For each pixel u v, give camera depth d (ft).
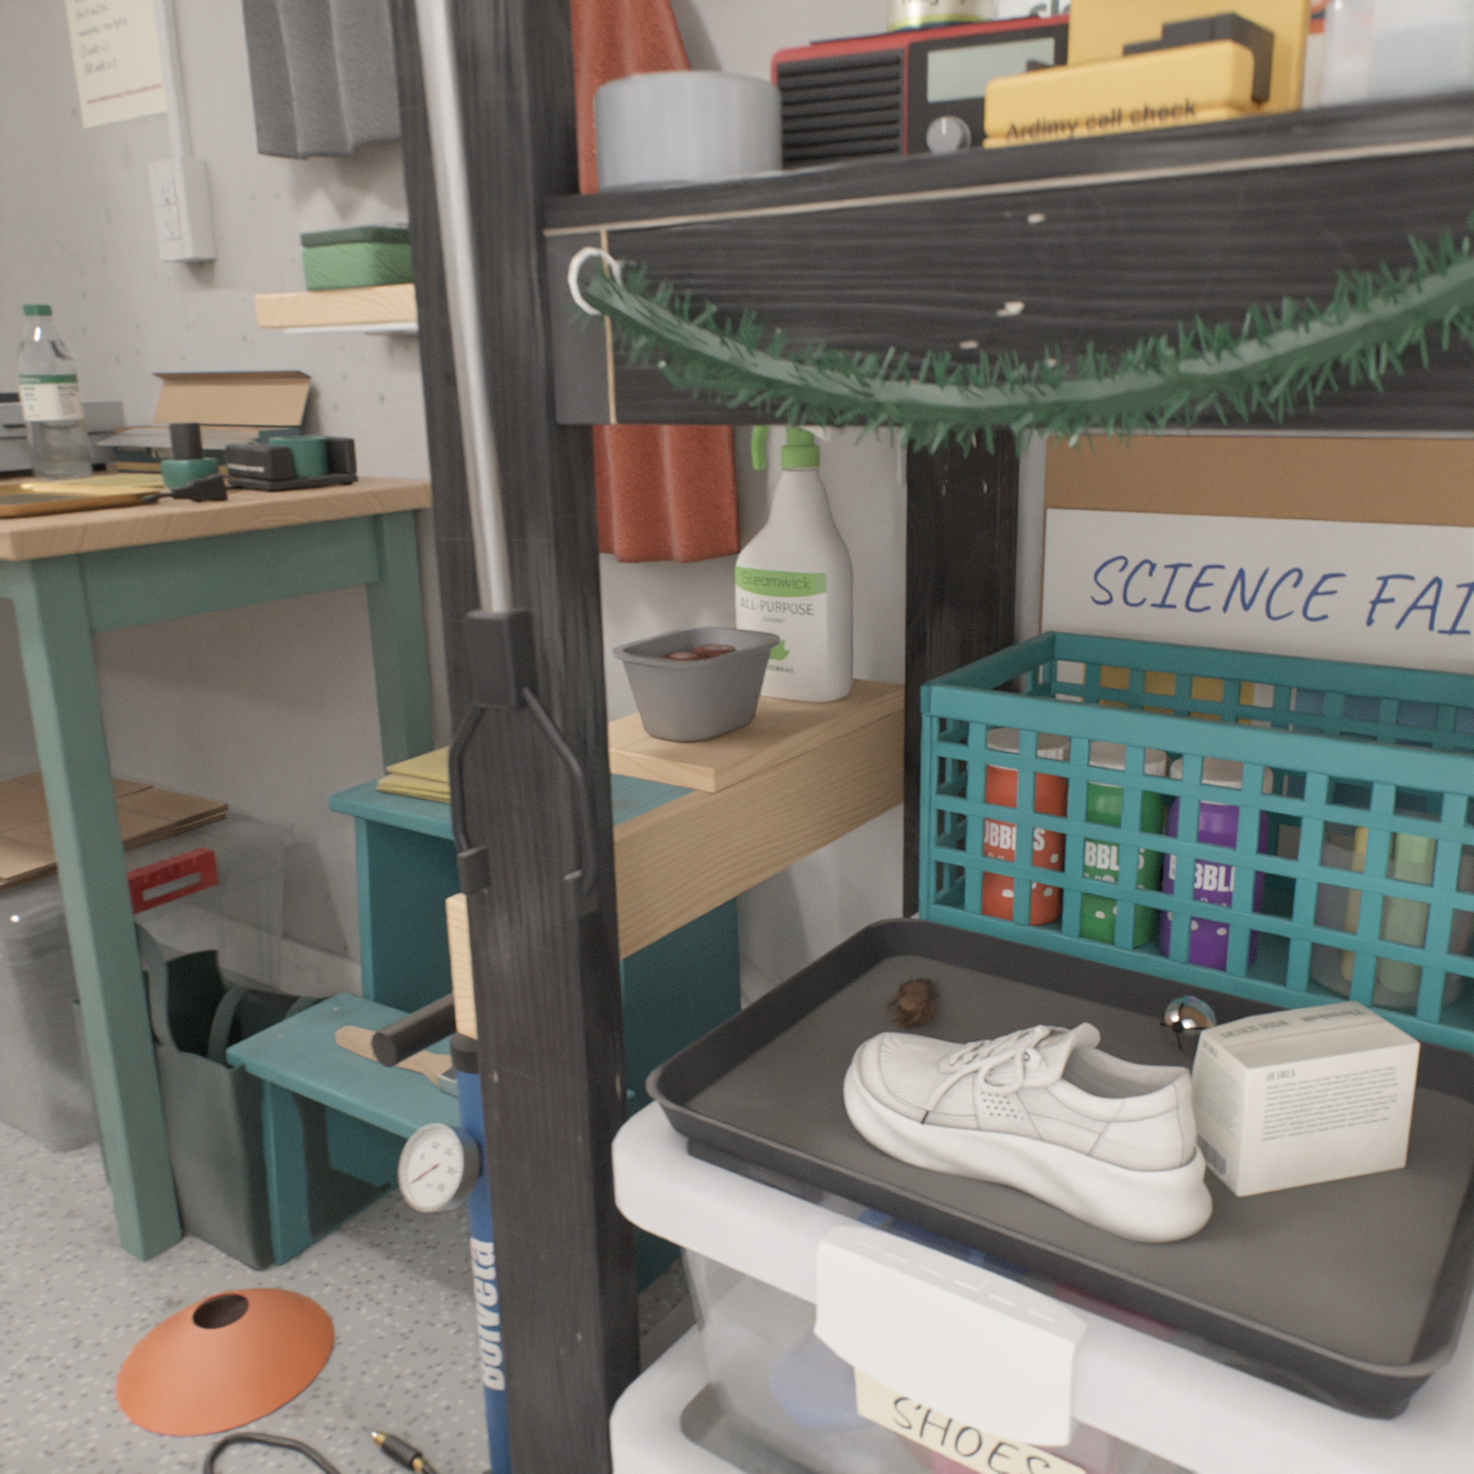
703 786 3.251
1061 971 2.882
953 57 2.208
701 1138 2.357
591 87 4.095
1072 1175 2.123
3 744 7.160
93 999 4.363
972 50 2.194
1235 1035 2.223
